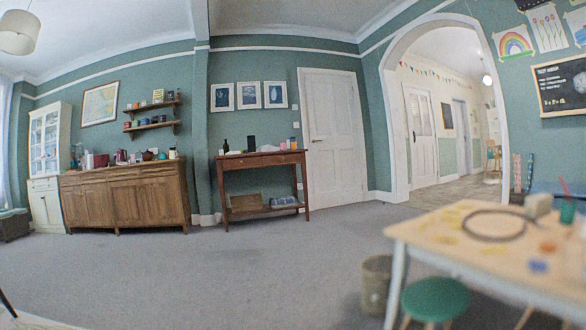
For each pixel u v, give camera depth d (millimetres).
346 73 3456
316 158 3348
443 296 535
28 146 1620
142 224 2169
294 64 3212
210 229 2620
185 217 2398
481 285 779
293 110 3227
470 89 4799
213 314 956
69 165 2073
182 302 1028
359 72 3548
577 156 577
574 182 610
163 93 2581
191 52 2730
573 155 614
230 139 2983
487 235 458
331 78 3396
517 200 1066
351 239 2015
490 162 4681
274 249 1947
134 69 2465
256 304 1088
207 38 2647
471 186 3358
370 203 3384
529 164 1024
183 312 927
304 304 1075
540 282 171
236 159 2518
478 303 656
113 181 2053
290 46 3185
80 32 1429
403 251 685
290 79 3201
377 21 2793
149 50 2517
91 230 2134
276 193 3186
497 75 1264
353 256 1641
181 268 1497
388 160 3286
